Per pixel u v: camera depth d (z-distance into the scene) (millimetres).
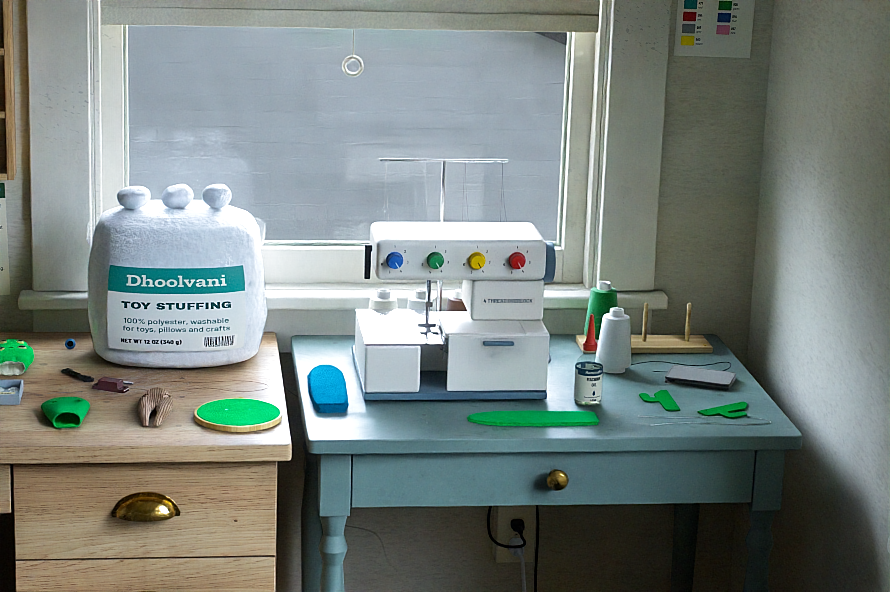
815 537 3414
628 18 3615
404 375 3303
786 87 3581
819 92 3393
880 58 3094
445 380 3384
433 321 3392
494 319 3376
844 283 3264
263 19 3550
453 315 3401
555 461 3210
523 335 3312
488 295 3363
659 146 3684
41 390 3315
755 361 3776
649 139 3679
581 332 3763
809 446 3448
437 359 3424
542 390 3350
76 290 3628
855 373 3210
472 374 3319
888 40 3058
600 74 3658
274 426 3184
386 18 3575
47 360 3469
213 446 3094
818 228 3398
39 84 3523
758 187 3746
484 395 3329
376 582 3867
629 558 3916
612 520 3890
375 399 3309
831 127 3330
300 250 3722
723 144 3716
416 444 3151
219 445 3095
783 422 3285
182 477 3123
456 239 3329
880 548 3093
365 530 3836
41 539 3123
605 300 3601
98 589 3156
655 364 3563
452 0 3585
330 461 3164
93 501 3116
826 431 3356
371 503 3192
